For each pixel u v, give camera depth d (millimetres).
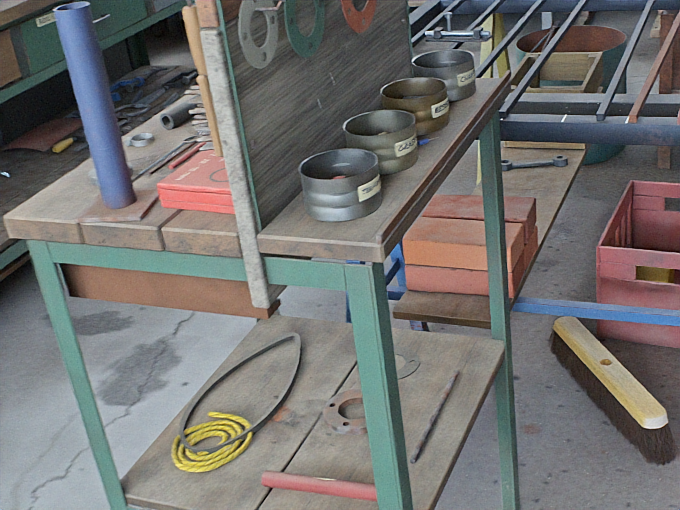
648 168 3313
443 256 2081
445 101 1344
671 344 2367
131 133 1510
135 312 2874
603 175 3309
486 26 2865
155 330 2766
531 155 2739
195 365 2576
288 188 1196
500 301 1703
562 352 2329
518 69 2861
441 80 1372
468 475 2057
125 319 2844
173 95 3811
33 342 2793
